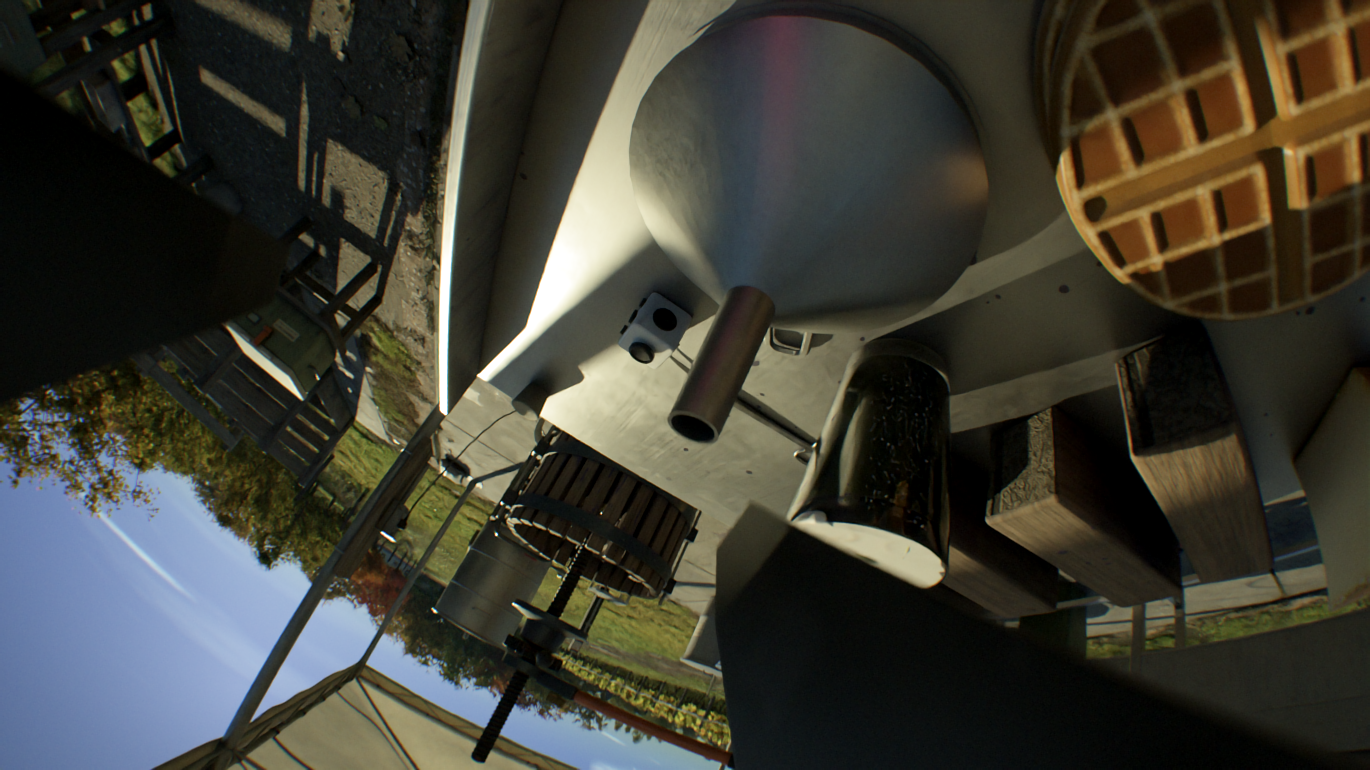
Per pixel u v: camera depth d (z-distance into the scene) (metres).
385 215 1.891
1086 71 0.117
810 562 0.054
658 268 0.322
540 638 0.888
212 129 1.906
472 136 0.219
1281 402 0.182
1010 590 0.329
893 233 0.175
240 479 14.641
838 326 0.225
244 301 0.059
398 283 2.282
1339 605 0.126
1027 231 0.204
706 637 4.064
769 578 0.058
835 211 0.167
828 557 0.051
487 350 0.502
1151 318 0.200
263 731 1.368
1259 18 0.074
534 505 0.941
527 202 0.320
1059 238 0.198
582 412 0.521
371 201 1.853
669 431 0.479
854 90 0.158
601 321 0.388
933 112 0.160
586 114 0.252
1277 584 1.359
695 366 0.155
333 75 1.371
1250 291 0.133
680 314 0.339
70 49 1.193
